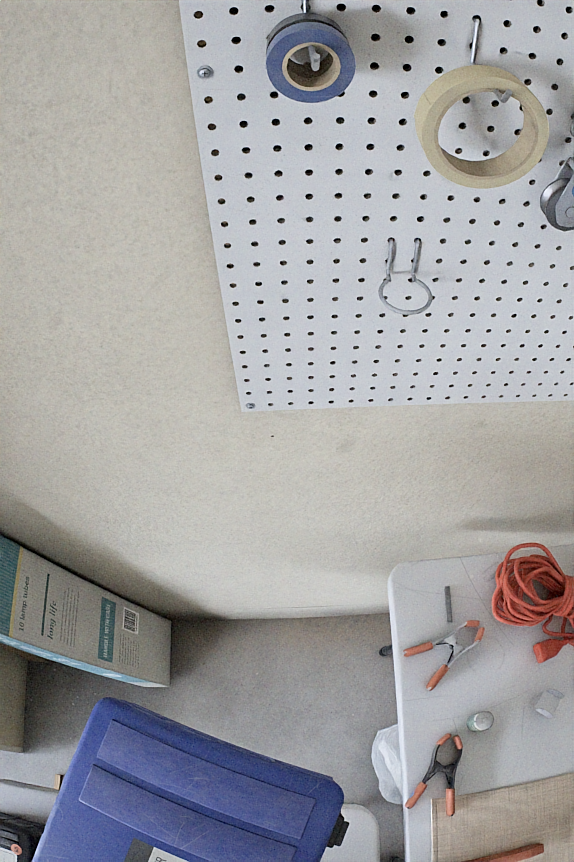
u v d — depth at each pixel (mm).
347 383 682
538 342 620
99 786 521
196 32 319
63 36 322
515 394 708
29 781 1401
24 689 1564
